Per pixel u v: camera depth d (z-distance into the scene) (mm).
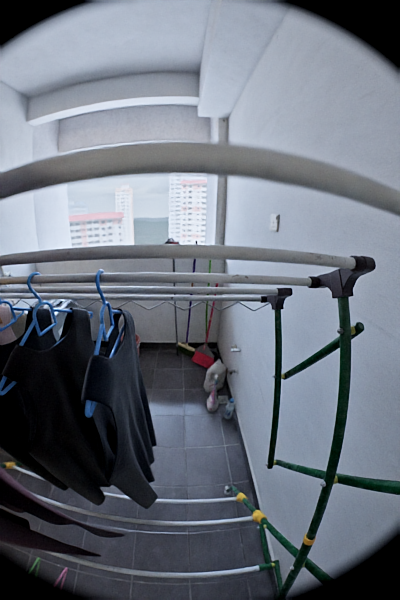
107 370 285
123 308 2179
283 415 756
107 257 206
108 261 1962
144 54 929
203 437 1329
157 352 2328
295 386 696
